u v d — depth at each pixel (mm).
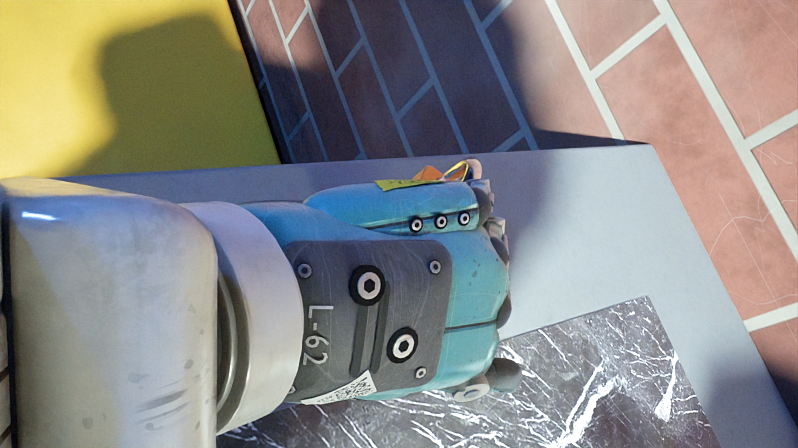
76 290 85
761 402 402
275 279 112
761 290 425
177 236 91
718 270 446
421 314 140
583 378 327
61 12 776
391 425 259
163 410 92
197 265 93
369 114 745
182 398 94
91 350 87
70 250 84
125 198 90
